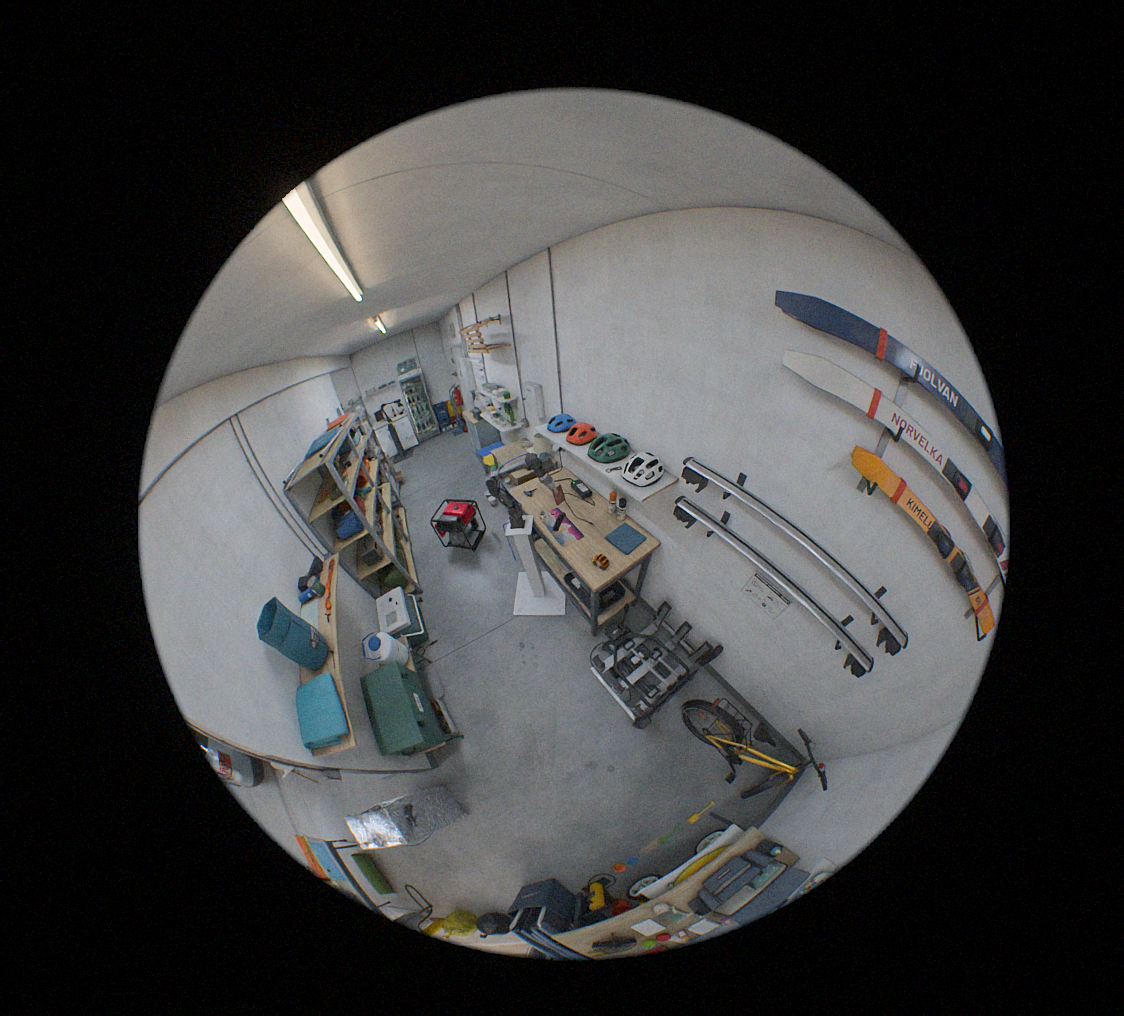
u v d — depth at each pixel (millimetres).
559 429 1632
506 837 794
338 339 1524
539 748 1387
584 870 568
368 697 1008
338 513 1647
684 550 1440
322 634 759
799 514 737
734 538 976
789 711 985
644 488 1183
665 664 1642
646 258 664
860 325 205
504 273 1456
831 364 360
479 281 1596
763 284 414
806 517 712
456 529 2506
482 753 1328
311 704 471
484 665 1872
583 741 1424
